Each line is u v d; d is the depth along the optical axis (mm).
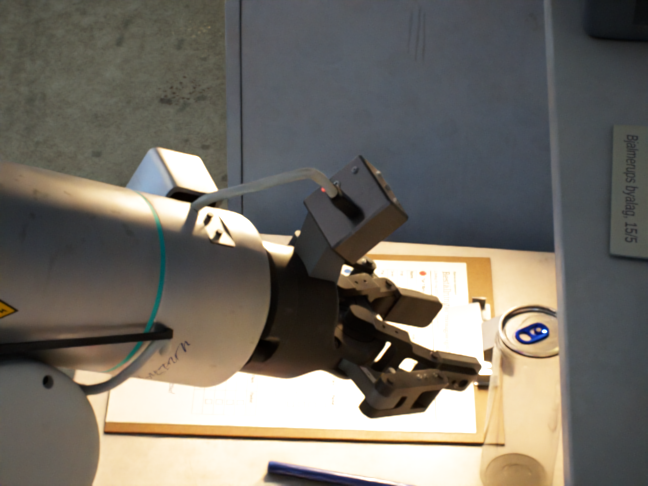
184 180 965
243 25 2060
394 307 1091
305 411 1439
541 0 2008
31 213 857
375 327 1020
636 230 865
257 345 975
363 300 1053
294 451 1409
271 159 2180
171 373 938
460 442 1417
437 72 2081
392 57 2073
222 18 3550
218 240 932
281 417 1433
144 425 1424
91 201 889
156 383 1460
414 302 1096
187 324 915
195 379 951
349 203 956
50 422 877
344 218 966
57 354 890
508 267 1588
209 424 1425
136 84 3367
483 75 2079
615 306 827
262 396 1451
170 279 904
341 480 1376
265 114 2138
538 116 2110
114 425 1423
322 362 997
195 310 915
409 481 1387
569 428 766
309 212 982
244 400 1447
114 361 911
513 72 2073
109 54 3444
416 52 2066
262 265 946
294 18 2049
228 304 927
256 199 2222
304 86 2108
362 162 977
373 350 1015
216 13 3564
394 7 2029
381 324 1029
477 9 2022
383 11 2034
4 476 866
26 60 3423
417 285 1561
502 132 2128
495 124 2122
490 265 1585
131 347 905
